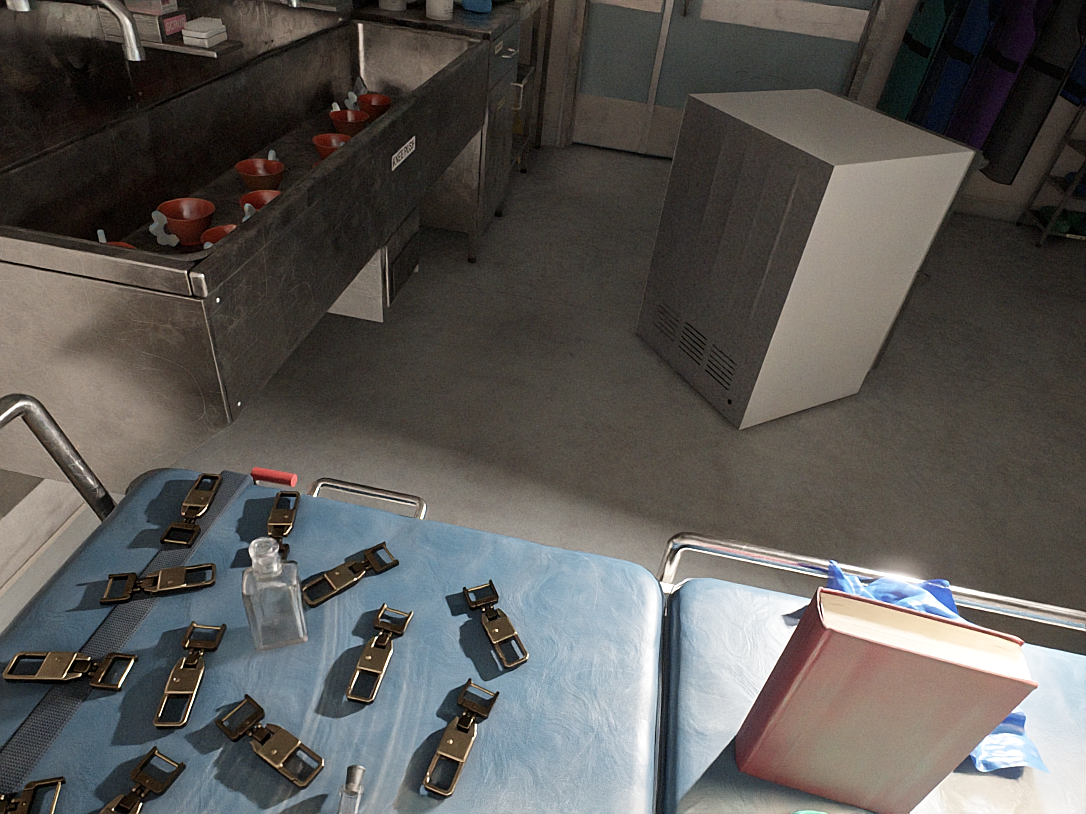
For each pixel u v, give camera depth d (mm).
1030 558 1957
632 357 2539
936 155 1906
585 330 2650
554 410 2250
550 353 2504
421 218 2902
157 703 622
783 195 1898
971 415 2478
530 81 3572
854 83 3784
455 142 2142
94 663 642
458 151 2197
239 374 1125
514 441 2113
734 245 2103
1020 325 3061
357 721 628
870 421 2385
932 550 1941
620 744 638
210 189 1674
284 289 1222
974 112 3455
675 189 2285
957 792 635
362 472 1944
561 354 2506
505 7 2814
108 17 1300
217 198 1640
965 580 1867
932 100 3449
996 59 3310
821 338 2176
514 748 624
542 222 3379
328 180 1302
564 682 679
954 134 3628
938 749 542
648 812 601
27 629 665
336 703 639
